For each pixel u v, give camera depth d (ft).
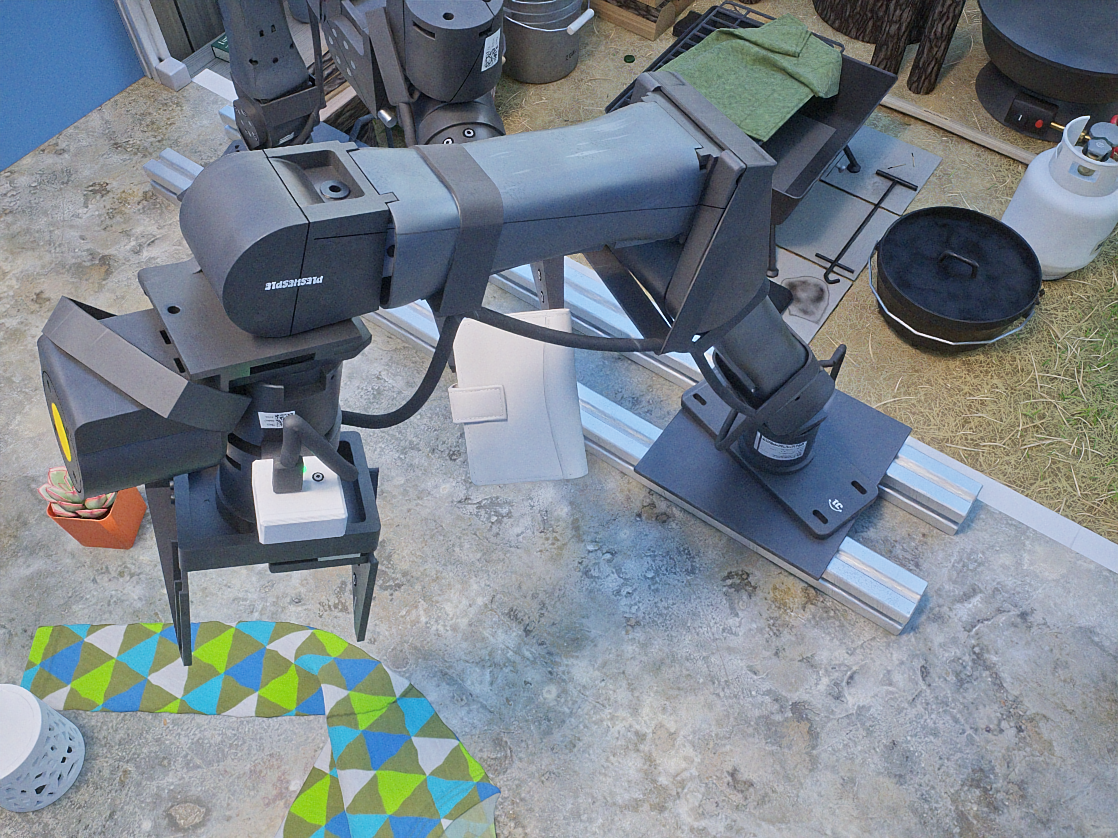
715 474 2.907
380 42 2.062
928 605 2.832
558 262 2.045
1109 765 2.577
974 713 2.656
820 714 2.658
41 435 3.186
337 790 2.549
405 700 2.680
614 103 6.783
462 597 2.857
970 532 2.963
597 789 2.553
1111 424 6.256
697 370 3.150
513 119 7.969
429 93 2.063
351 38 2.177
